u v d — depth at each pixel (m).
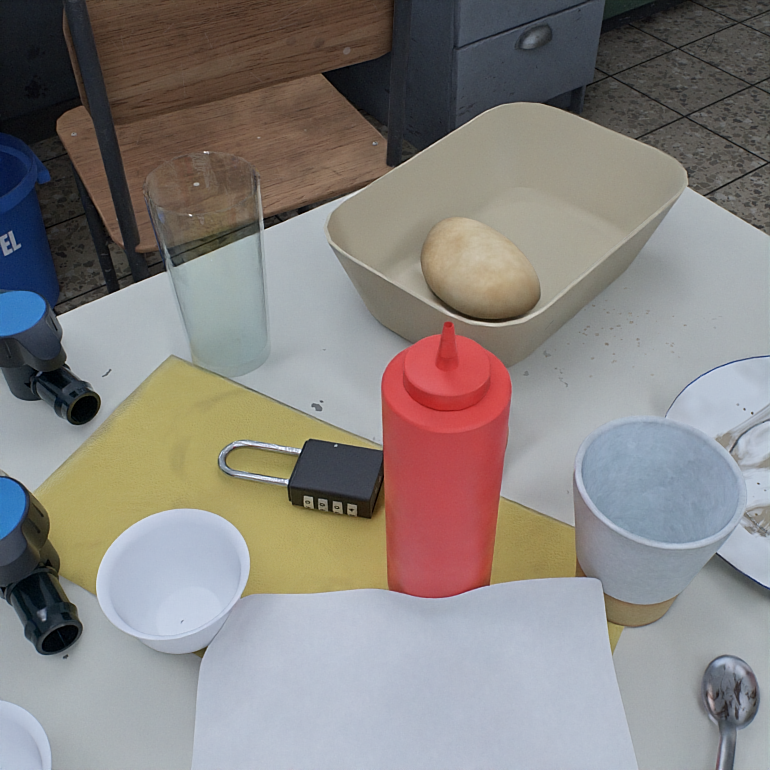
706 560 0.433
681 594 0.501
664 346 0.634
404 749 0.442
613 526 0.418
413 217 0.691
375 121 2.255
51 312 0.584
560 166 0.733
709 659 0.475
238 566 0.476
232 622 0.467
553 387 0.609
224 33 1.056
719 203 1.999
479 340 0.569
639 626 0.488
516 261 0.620
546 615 0.475
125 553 0.476
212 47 1.062
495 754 0.439
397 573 0.470
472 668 0.470
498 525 0.532
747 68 2.408
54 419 0.596
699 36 2.536
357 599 0.489
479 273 0.615
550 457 0.568
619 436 0.468
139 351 0.639
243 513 0.540
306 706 0.457
